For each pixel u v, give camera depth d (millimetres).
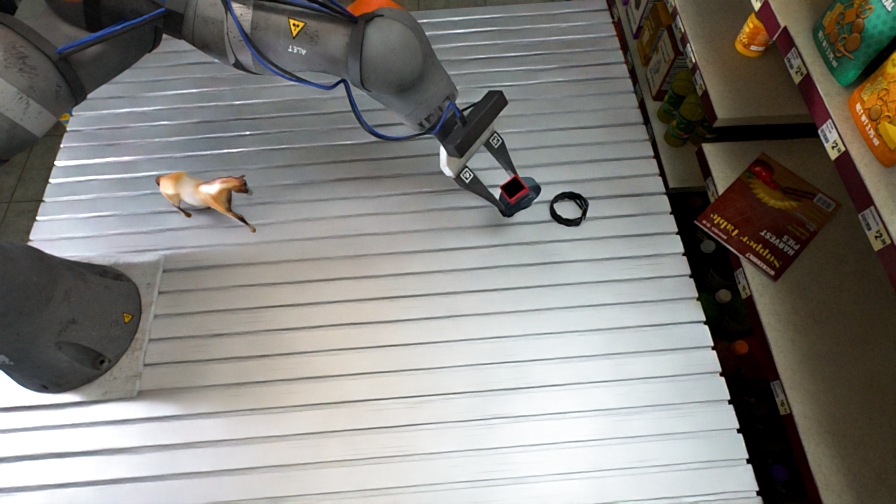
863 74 804
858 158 732
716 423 801
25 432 814
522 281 916
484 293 919
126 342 856
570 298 899
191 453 795
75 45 609
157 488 773
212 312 912
